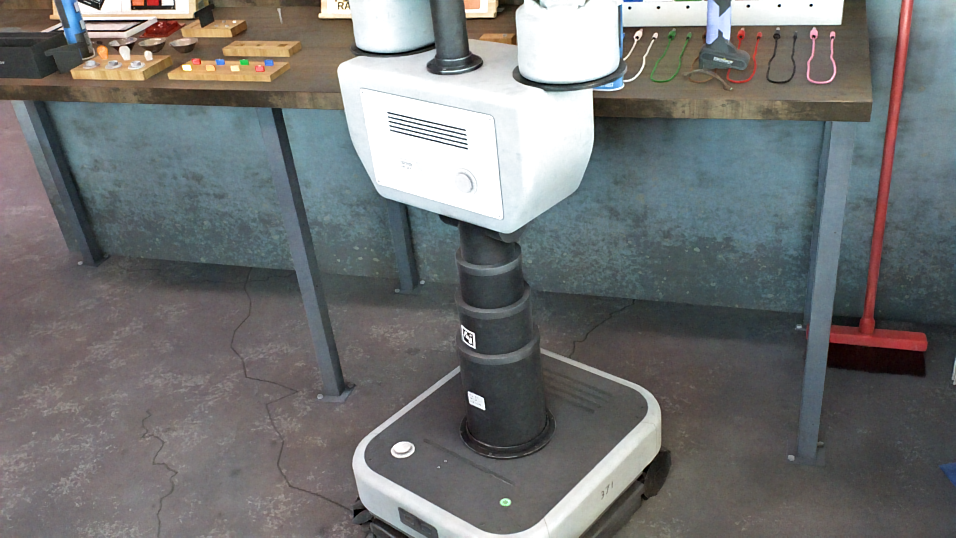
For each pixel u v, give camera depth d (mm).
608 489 1847
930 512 1966
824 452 2138
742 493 2060
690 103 1718
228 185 2992
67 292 3118
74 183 3186
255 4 2594
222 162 2948
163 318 2920
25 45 2299
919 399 2272
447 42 1467
